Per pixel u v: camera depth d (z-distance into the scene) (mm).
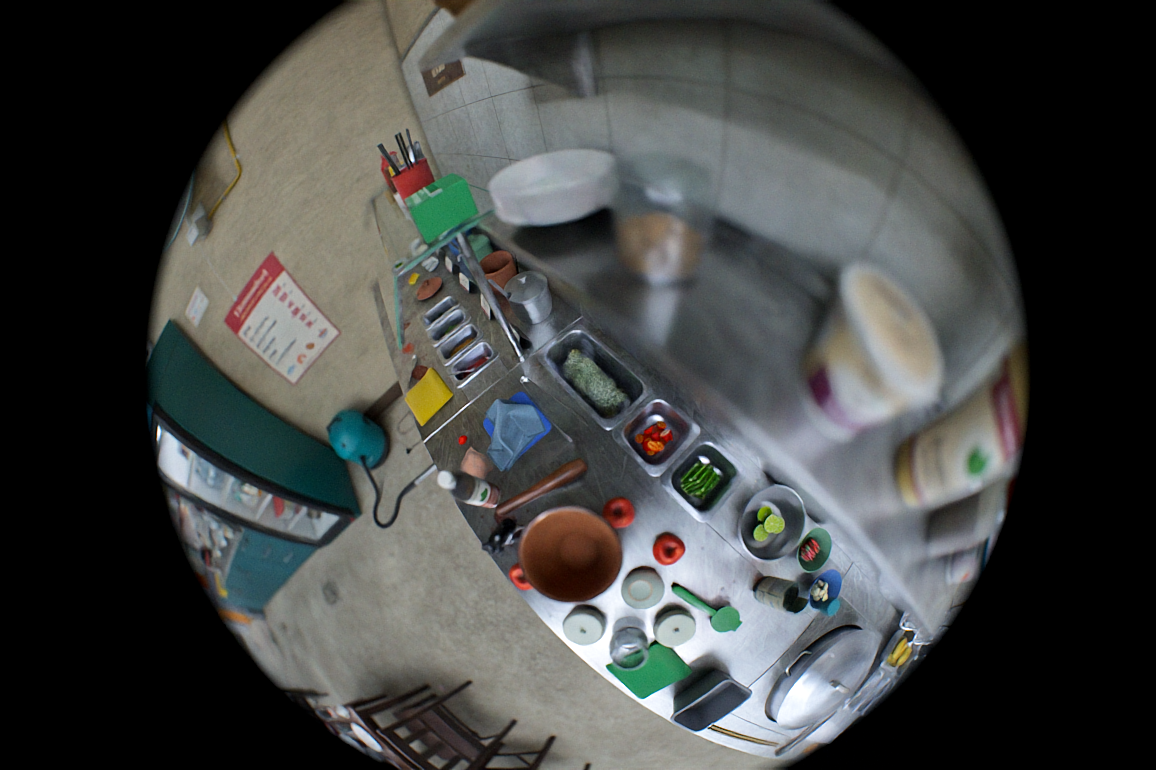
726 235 327
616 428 717
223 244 353
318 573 1128
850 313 131
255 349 798
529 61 213
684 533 567
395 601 1107
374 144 779
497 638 1019
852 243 190
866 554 129
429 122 788
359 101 538
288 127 327
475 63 360
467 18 78
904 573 88
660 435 719
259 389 902
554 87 328
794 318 259
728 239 329
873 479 157
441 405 814
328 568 1171
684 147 283
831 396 171
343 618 946
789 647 328
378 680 671
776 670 295
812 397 197
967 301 72
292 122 326
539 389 809
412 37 328
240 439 612
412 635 980
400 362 941
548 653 967
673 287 297
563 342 893
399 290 474
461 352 910
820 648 268
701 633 423
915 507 121
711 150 258
